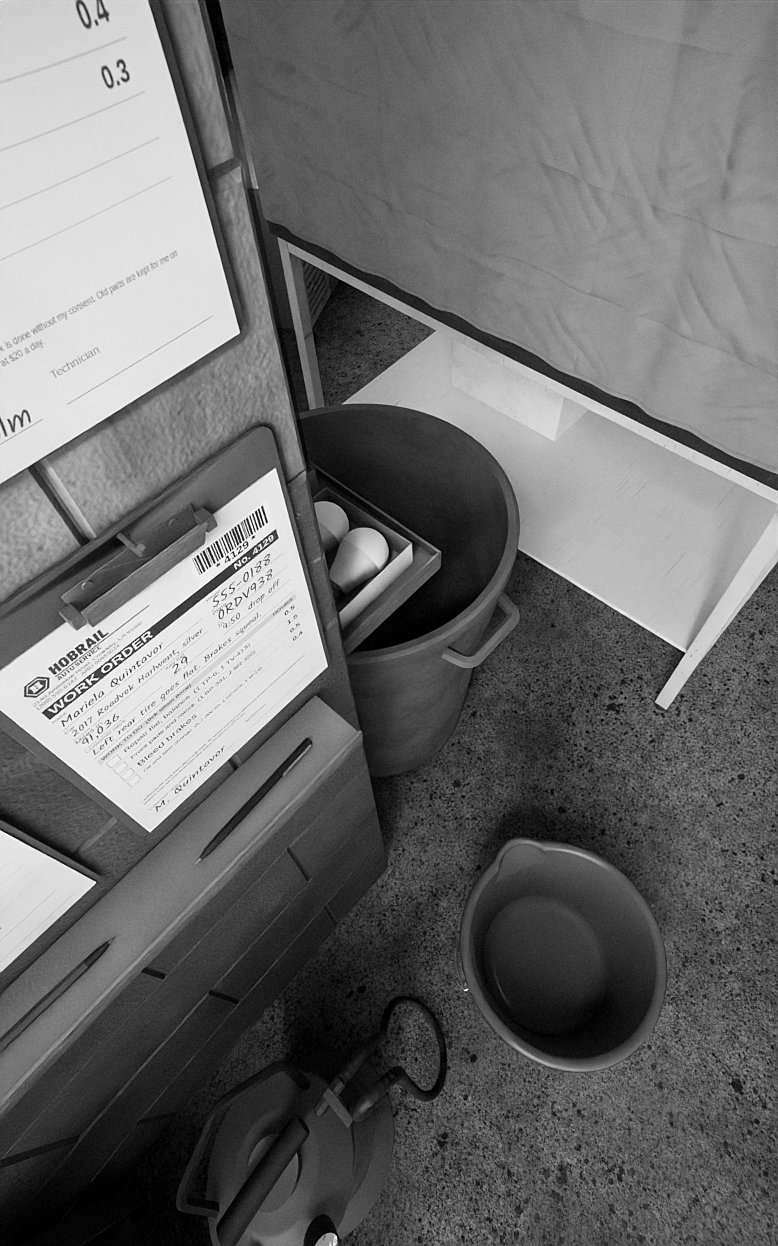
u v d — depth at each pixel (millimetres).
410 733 1403
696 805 1578
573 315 1103
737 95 799
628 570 1653
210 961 966
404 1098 1312
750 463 1072
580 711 1708
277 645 598
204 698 559
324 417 1320
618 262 1001
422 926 1463
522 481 1818
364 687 1127
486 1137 1280
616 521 1734
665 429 1137
